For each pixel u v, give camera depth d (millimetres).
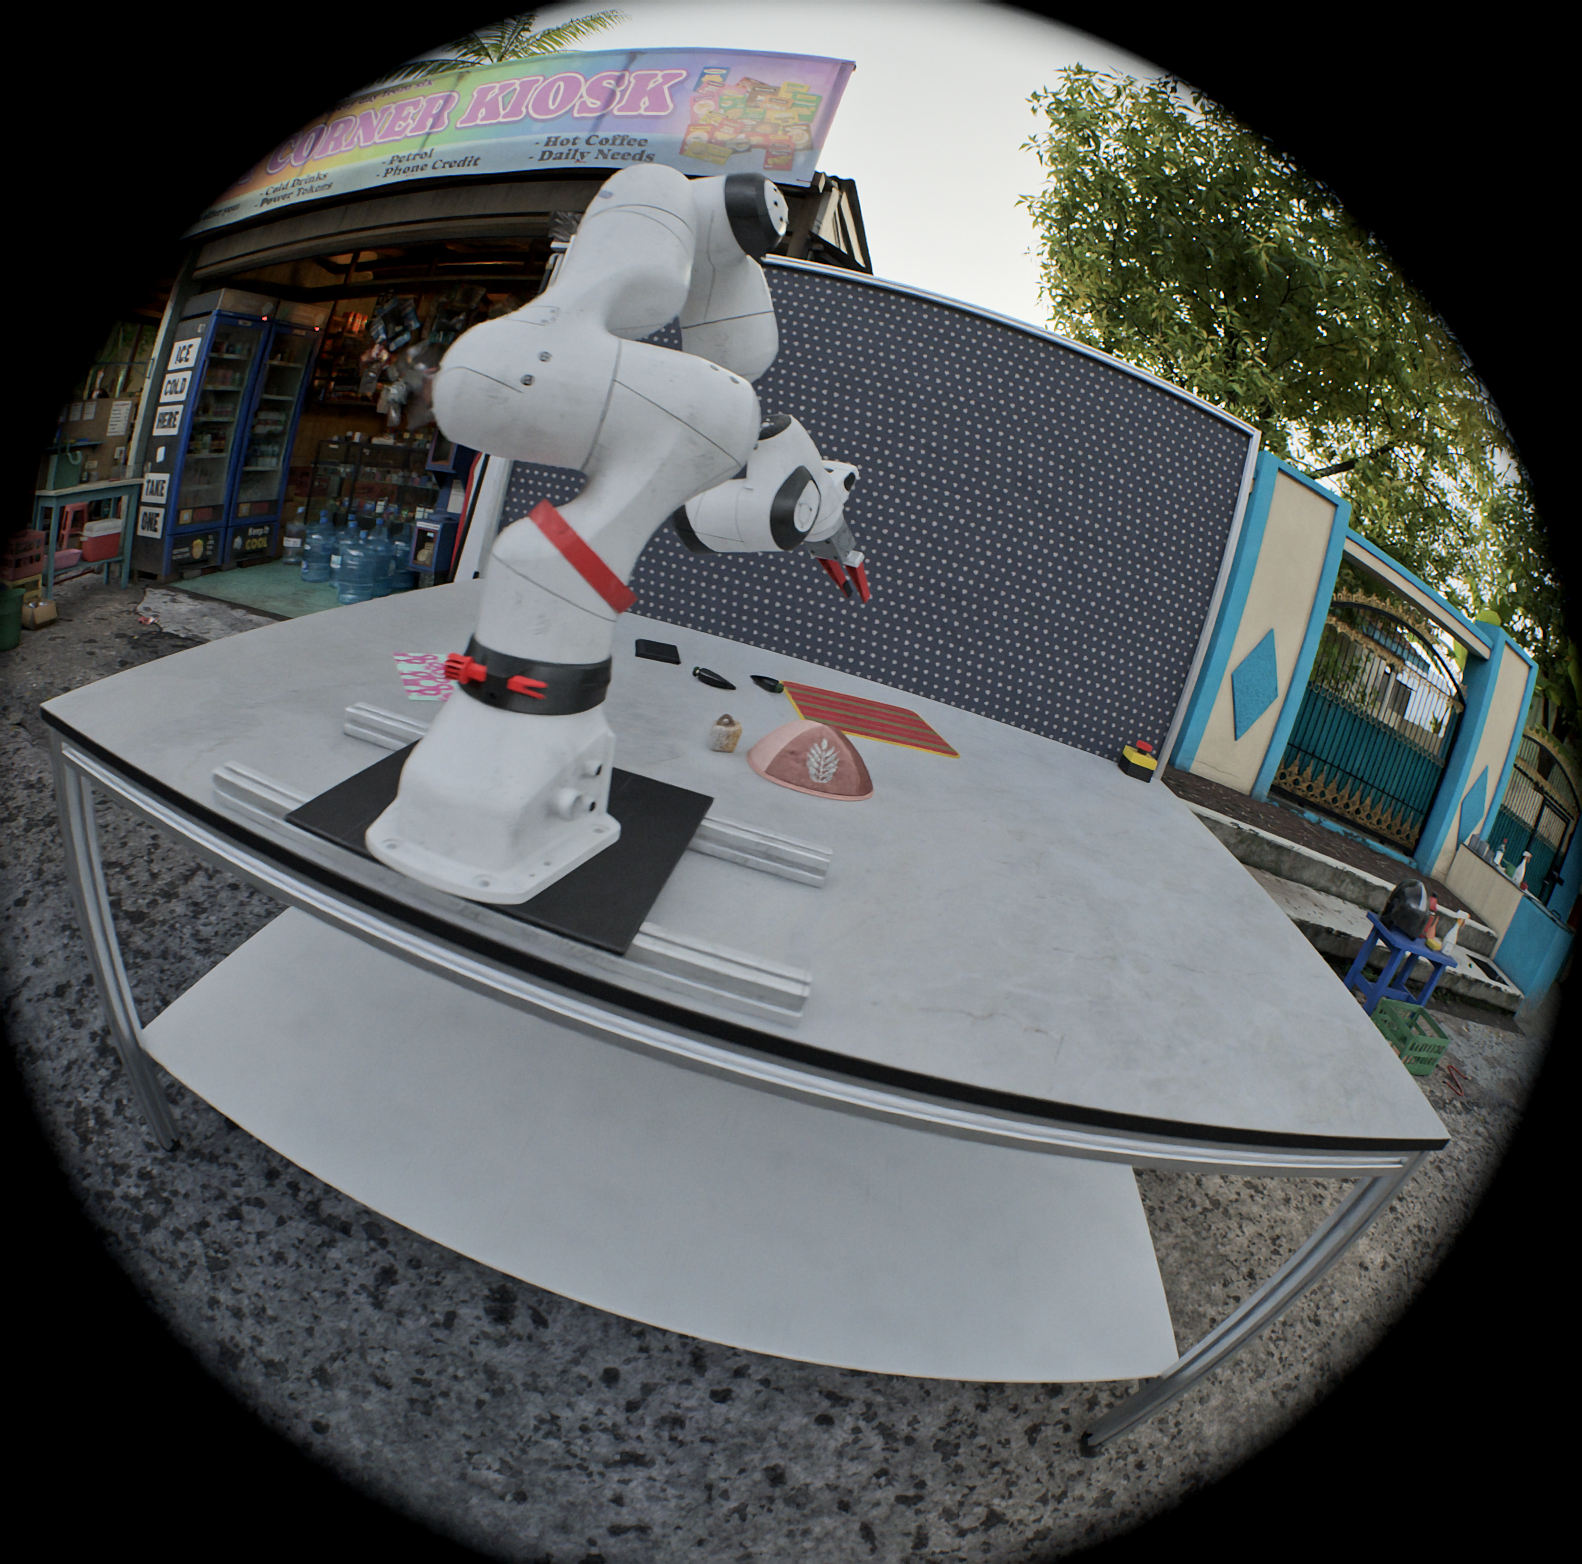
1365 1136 480
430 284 4366
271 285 3880
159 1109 801
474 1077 1052
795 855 702
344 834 492
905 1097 514
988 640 1645
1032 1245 989
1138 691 1630
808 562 1640
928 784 1104
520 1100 1042
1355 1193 563
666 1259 850
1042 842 1005
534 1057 1140
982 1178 1125
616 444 478
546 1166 940
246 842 514
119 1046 723
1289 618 3955
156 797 533
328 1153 802
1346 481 5138
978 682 1679
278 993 1031
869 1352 765
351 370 4777
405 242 3024
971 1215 1039
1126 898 894
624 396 458
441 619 1269
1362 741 4256
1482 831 4054
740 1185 1013
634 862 587
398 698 862
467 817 481
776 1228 949
